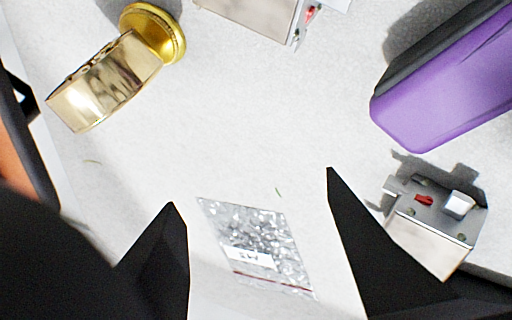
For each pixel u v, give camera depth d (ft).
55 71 1.441
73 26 1.296
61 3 1.263
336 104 1.105
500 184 1.048
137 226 1.773
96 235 1.952
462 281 1.228
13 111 1.735
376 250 0.416
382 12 0.932
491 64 0.763
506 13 0.712
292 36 0.914
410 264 0.394
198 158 1.407
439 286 0.368
